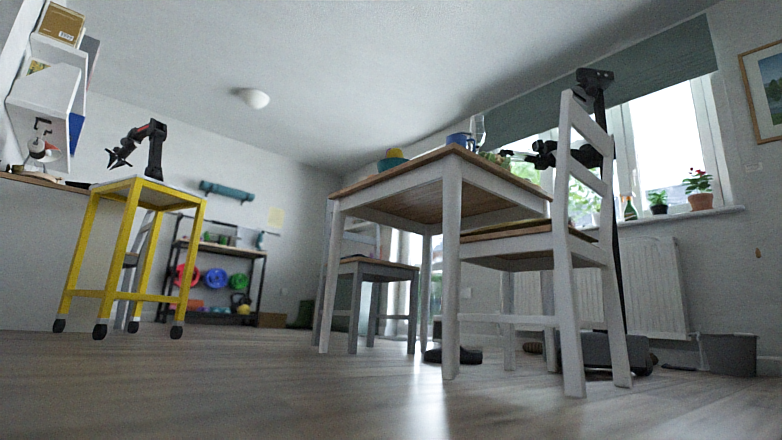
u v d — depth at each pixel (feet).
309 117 13.354
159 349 4.455
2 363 2.770
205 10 8.823
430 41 9.375
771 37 6.908
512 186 4.815
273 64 10.615
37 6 6.685
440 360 4.946
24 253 5.865
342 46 9.744
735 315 6.544
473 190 5.159
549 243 3.430
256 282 15.109
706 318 6.842
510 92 11.197
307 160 17.059
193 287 13.584
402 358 5.360
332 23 8.993
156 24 9.351
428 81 10.946
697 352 6.814
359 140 14.847
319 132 14.401
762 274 6.383
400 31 9.112
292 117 13.423
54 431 1.427
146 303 12.573
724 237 6.885
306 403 2.189
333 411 2.042
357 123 13.565
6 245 5.743
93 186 6.241
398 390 2.804
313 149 15.899
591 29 8.654
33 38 6.764
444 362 3.564
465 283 11.334
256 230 14.690
